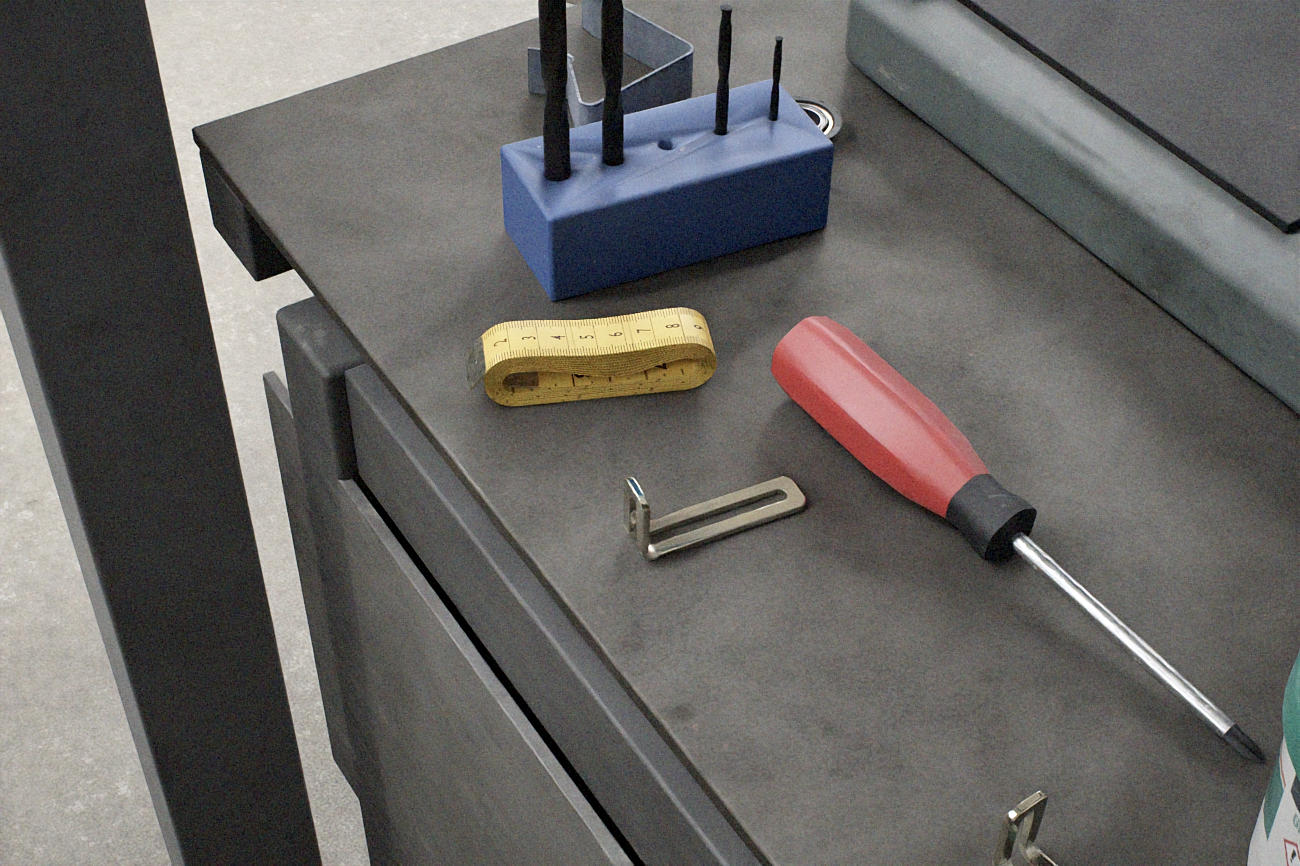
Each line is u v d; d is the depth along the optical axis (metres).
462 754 0.776
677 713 0.559
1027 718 0.558
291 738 1.069
